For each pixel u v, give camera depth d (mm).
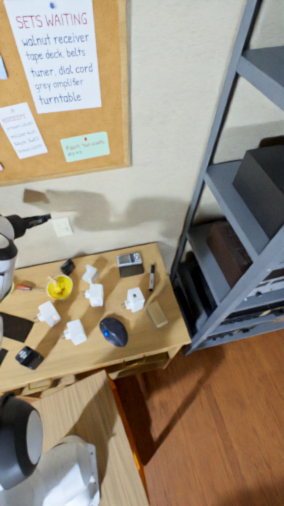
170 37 577
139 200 1004
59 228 1027
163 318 988
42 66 556
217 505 1282
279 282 923
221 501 1290
